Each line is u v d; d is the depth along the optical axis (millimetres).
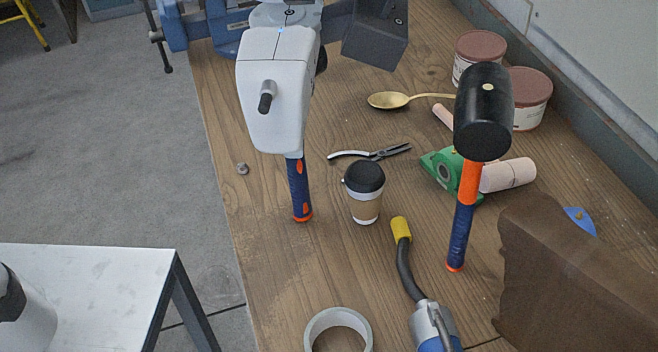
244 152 1059
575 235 602
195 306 1160
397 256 830
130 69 2838
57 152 2434
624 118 930
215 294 1881
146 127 2512
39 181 2316
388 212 934
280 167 1025
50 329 929
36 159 2412
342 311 766
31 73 2873
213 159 1053
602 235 873
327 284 845
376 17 417
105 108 2628
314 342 781
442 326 690
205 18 1237
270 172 1018
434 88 1155
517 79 1040
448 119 1050
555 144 1019
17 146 2480
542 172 973
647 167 879
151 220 2128
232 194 986
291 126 397
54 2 2861
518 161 927
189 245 2032
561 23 1002
